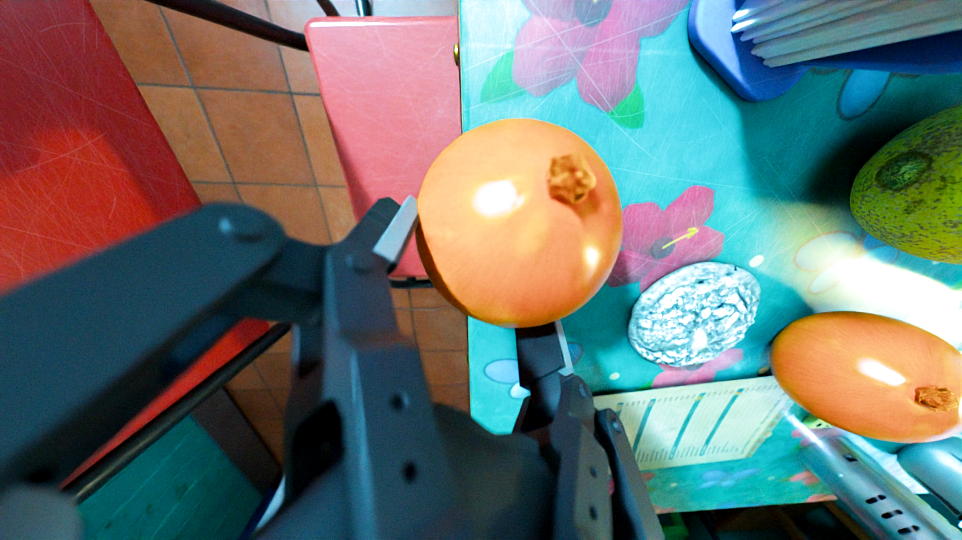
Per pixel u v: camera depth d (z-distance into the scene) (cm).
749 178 14.1
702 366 21.8
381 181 39.6
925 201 10.7
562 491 5.6
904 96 12.6
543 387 9.7
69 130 16.9
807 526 177.1
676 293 16.6
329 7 35.7
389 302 5.5
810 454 29.7
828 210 15.4
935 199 10.5
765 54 10.5
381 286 5.6
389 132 36.5
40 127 15.9
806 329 17.5
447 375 130.4
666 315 17.0
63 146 16.7
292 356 5.7
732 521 130.6
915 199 10.9
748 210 15.1
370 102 34.6
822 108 12.6
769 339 20.6
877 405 14.4
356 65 32.6
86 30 17.3
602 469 6.5
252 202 84.1
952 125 10.4
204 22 63.0
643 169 13.5
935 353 13.9
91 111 17.7
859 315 16.5
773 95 11.6
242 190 82.1
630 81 11.6
